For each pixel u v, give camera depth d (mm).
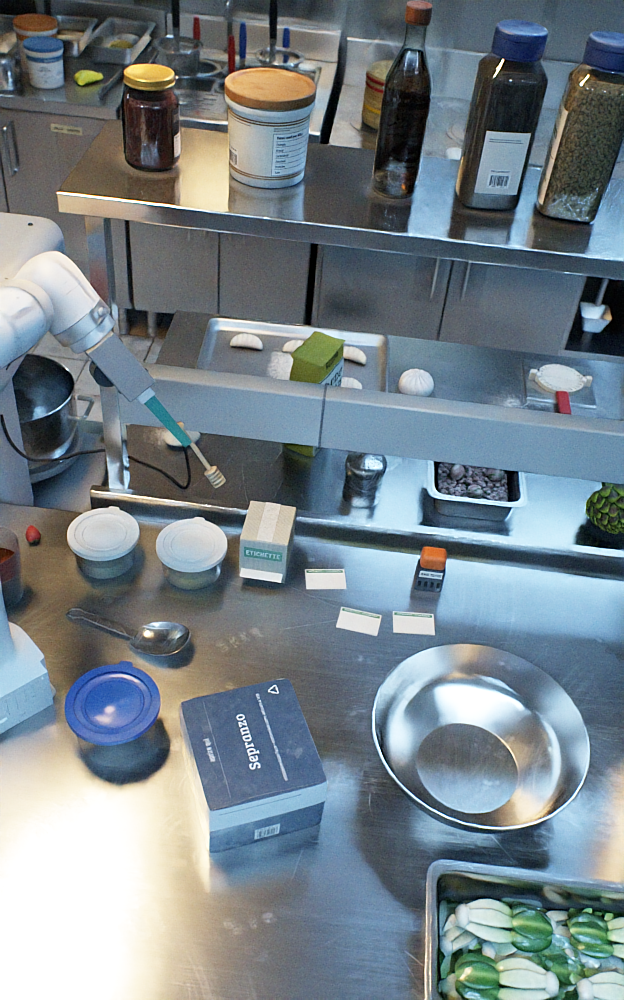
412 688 1337
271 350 2066
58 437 1979
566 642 1480
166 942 1096
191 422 1495
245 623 1457
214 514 1613
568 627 1503
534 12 3292
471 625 1490
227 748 1170
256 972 1079
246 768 1152
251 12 3381
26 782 1231
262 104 1215
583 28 3311
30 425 1909
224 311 3406
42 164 3095
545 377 2040
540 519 1731
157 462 1763
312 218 1247
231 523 1624
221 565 1542
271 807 1144
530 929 1096
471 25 3340
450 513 1701
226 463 1777
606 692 1414
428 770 1291
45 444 1962
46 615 1437
